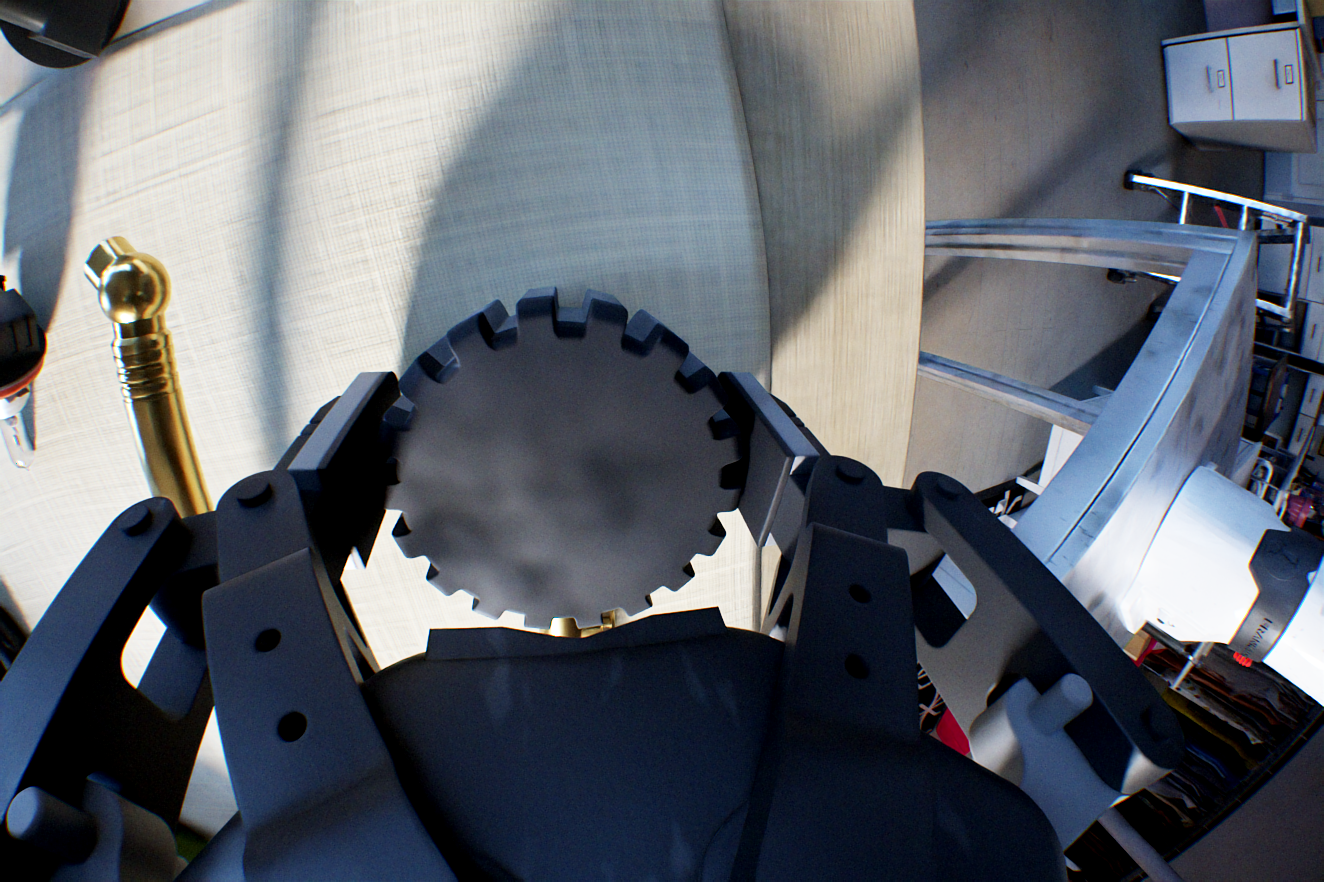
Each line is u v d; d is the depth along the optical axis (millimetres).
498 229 87
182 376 74
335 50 62
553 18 73
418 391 66
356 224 78
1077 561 217
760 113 92
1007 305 1276
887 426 135
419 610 113
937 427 1359
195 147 58
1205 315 217
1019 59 971
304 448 57
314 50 60
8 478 55
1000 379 743
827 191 104
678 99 87
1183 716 2755
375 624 111
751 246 103
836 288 114
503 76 75
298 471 53
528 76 77
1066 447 1364
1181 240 259
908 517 71
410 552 77
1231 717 2205
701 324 107
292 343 81
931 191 1061
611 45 78
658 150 90
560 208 89
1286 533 175
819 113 96
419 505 74
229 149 62
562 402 73
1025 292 1282
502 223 87
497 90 76
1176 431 218
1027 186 1140
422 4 64
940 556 71
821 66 91
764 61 88
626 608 95
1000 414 1439
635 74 82
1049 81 1022
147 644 88
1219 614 209
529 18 72
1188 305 234
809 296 113
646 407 77
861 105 97
